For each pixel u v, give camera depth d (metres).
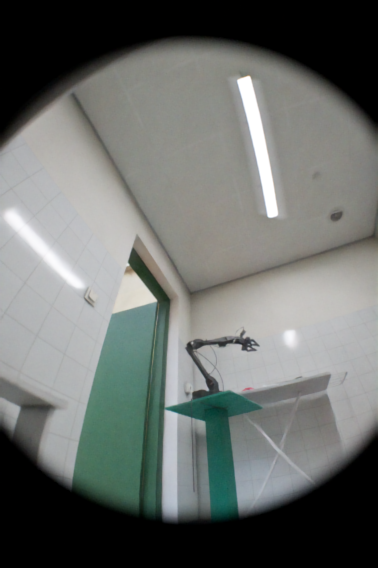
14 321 0.687
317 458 1.332
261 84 1.477
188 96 1.542
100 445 1.549
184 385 1.918
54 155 1.120
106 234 1.446
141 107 1.581
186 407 1.142
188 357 2.235
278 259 2.703
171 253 2.589
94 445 1.562
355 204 2.187
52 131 1.141
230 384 2.001
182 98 1.550
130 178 1.976
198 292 3.038
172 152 1.835
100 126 1.655
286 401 1.707
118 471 1.368
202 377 2.159
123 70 1.382
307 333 2.035
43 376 0.727
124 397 1.793
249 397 1.577
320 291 2.285
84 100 1.504
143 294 3.518
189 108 1.602
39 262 0.865
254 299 2.574
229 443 1.057
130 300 3.545
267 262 2.732
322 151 1.825
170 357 2.004
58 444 0.674
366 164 1.879
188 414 1.246
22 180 0.867
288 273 2.638
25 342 0.704
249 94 1.462
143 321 2.366
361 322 1.872
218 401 1.086
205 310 2.758
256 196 2.135
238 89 1.500
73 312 0.973
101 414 1.745
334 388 1.616
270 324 2.267
